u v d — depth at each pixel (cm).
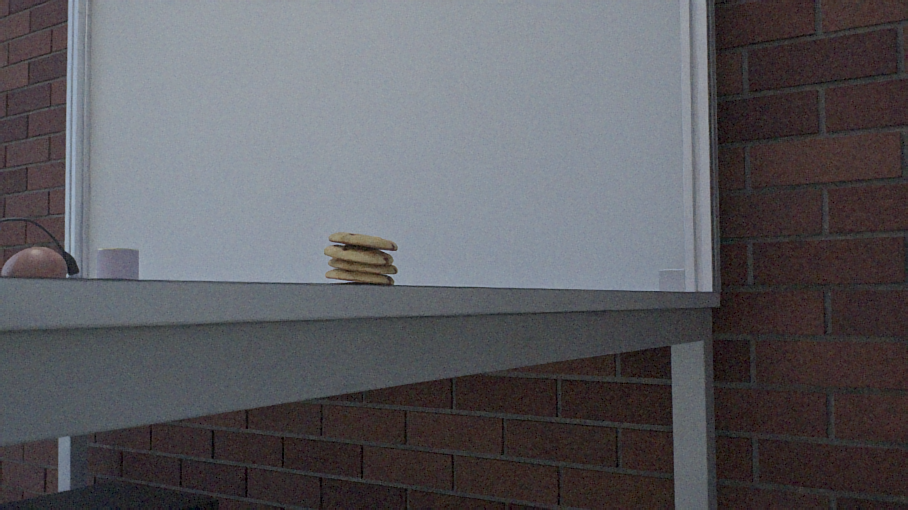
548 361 79.4
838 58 125.5
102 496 140.5
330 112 171.3
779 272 128.9
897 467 119.6
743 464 130.8
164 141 198.5
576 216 141.3
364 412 170.8
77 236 210.1
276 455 183.7
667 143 133.4
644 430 139.5
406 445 165.9
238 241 184.3
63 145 229.8
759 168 131.0
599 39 140.2
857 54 124.1
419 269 158.1
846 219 124.4
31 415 36.2
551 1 145.2
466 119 153.6
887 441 120.5
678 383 125.4
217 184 188.4
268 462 184.9
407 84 161.1
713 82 128.8
